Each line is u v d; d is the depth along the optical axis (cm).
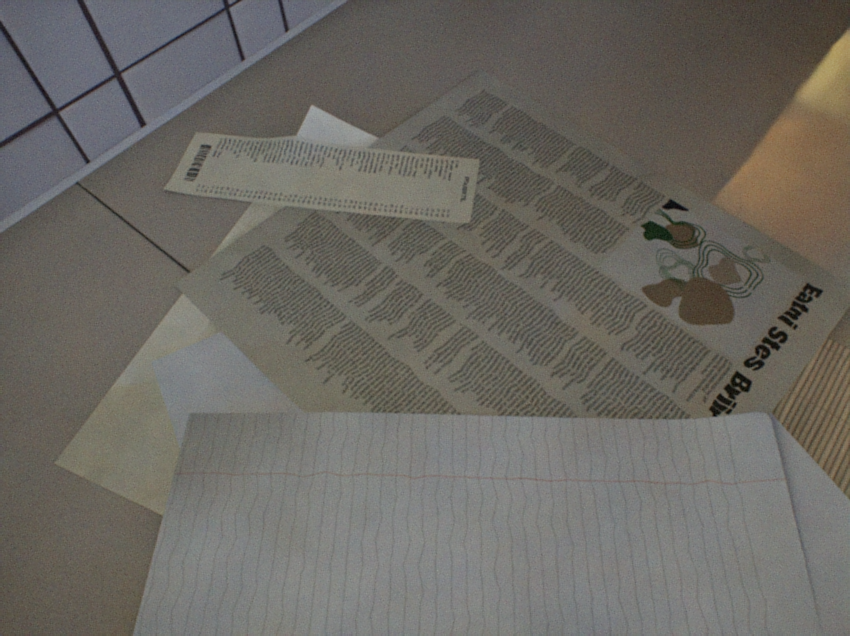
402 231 47.2
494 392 39.6
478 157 51.3
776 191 48.8
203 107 55.4
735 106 54.0
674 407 38.9
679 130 52.6
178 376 41.2
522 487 36.3
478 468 36.9
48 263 46.5
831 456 37.2
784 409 38.9
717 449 37.0
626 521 35.2
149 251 46.9
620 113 53.9
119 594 34.3
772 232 46.7
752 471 35.9
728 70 56.6
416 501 35.8
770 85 55.4
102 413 40.0
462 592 33.3
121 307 44.3
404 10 62.5
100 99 49.3
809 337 41.4
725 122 53.0
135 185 50.5
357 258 46.0
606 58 57.8
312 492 36.4
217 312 43.7
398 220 47.8
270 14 57.6
